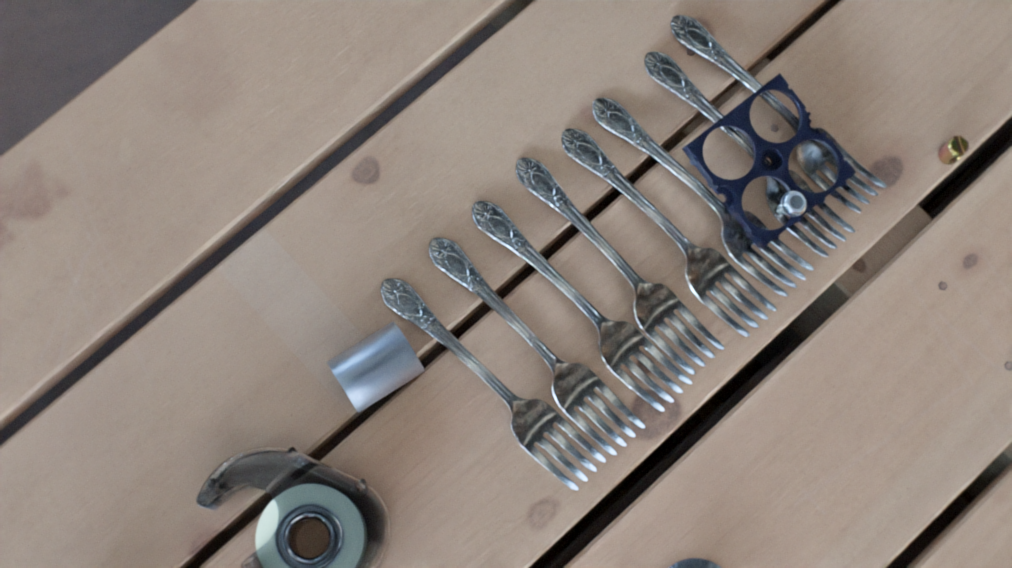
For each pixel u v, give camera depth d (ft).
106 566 2.294
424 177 2.469
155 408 2.358
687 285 2.432
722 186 2.409
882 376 2.405
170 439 2.346
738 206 2.396
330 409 2.366
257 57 2.512
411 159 2.476
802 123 2.438
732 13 2.560
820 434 2.378
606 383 2.387
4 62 4.994
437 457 2.348
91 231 2.426
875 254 2.522
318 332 2.397
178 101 2.487
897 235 2.531
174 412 2.357
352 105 2.495
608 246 2.402
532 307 2.415
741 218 2.398
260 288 2.413
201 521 2.315
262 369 2.379
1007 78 2.542
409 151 2.479
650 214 2.418
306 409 2.365
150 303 2.443
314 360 2.385
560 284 2.385
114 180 2.449
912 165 2.497
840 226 2.466
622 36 2.543
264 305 2.406
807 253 2.452
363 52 2.520
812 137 2.438
